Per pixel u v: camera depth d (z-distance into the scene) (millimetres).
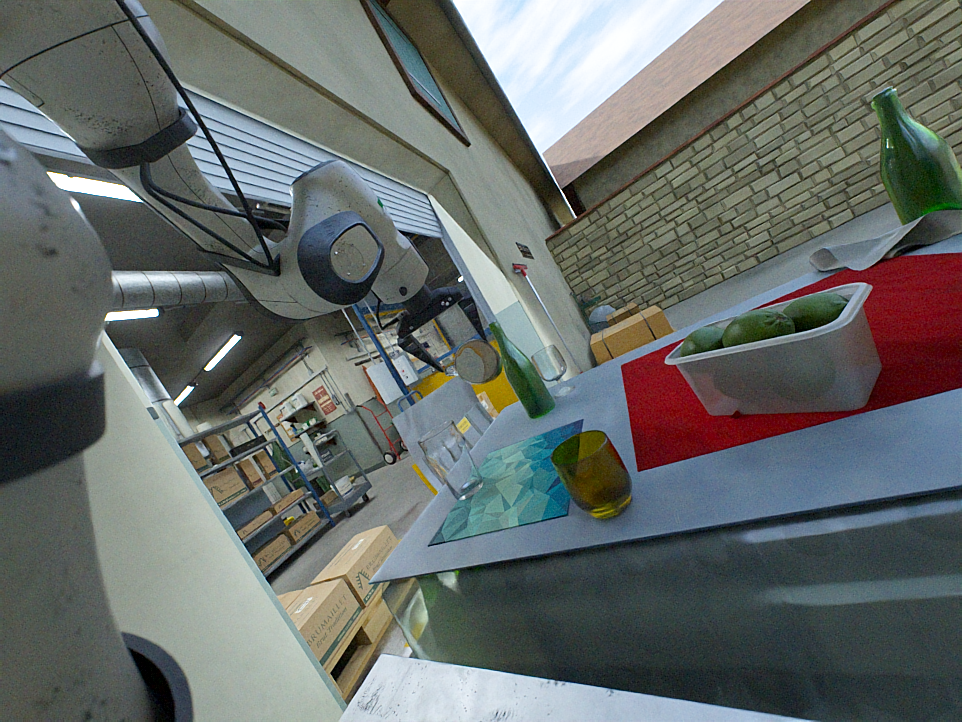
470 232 2652
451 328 4827
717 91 6142
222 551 497
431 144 2476
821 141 4143
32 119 812
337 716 524
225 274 2672
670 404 546
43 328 67
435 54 4039
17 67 202
